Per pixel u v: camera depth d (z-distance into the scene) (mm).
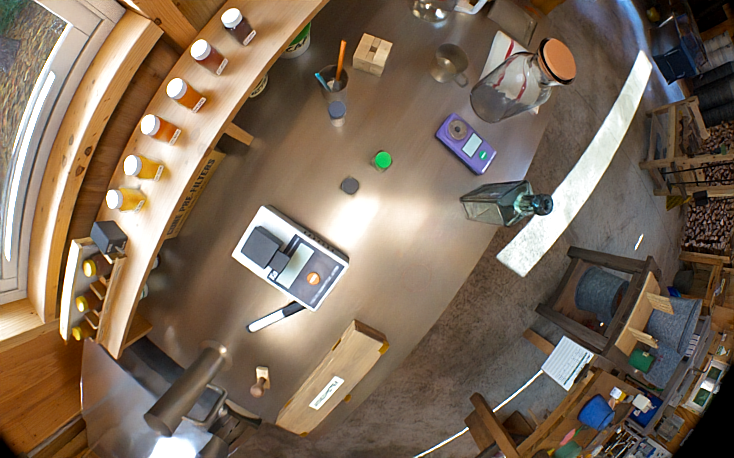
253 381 490
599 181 1404
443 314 1380
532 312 1376
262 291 498
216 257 500
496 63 505
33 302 248
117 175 351
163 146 352
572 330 982
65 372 399
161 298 497
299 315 497
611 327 748
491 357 1367
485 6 787
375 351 445
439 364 1368
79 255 263
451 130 471
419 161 506
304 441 1345
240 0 360
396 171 506
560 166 1407
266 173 506
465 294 1384
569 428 612
